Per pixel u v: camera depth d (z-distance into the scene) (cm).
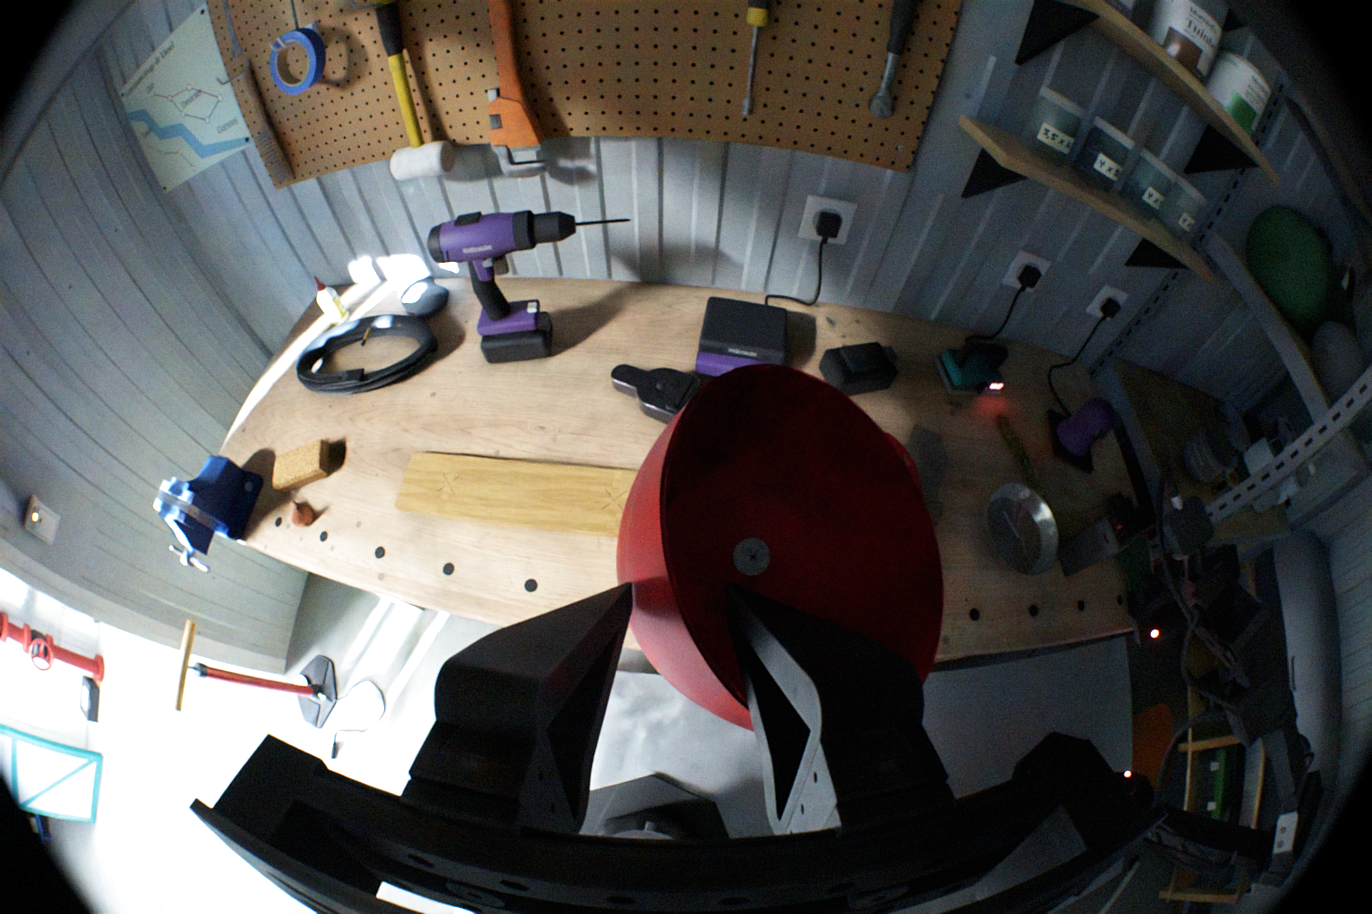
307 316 77.9
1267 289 29.6
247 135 45.7
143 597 54.9
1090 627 47.9
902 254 69.2
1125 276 57.5
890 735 5.8
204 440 82.6
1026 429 67.3
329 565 50.5
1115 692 44.1
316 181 58.8
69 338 30.3
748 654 11.1
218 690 98.0
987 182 48.6
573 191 66.0
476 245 50.5
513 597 50.9
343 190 62.0
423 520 55.3
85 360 36.7
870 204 62.1
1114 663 46.8
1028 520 56.6
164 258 56.6
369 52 38.8
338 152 53.1
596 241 74.2
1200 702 90.0
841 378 64.8
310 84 36.7
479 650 7.1
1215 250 37.7
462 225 49.5
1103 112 34.7
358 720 106.7
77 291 29.9
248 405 64.6
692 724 46.7
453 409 65.1
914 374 72.3
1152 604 25.3
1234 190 28.2
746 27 39.8
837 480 22.9
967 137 48.1
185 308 68.4
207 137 42.0
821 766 5.7
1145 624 25.5
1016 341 79.9
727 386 17.4
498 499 55.7
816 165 58.0
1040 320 74.0
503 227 50.3
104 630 87.7
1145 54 19.0
